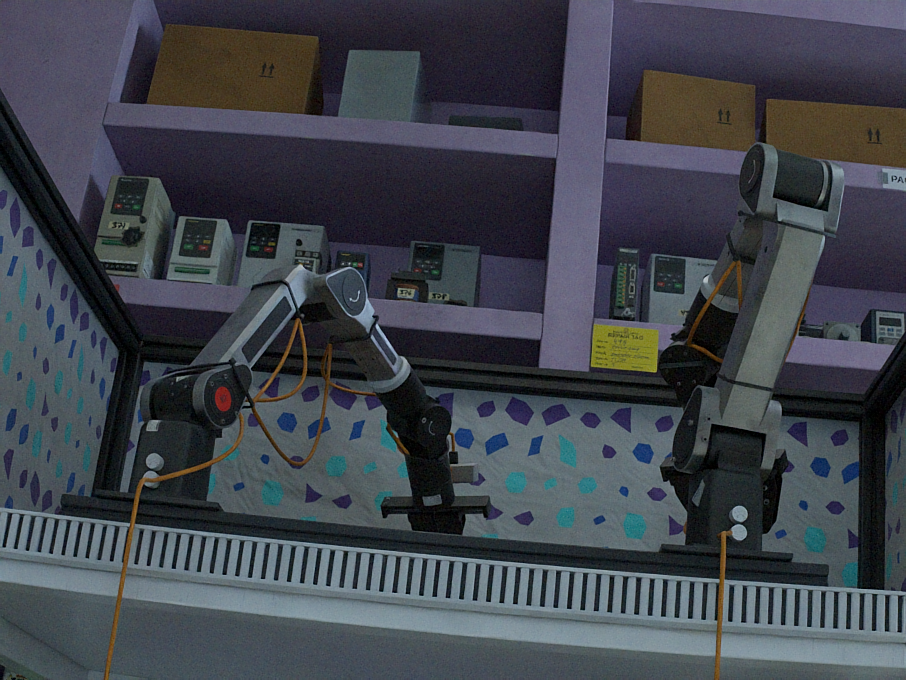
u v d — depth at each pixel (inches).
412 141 116.67
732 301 58.58
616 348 108.88
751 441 55.81
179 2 129.06
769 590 50.57
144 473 55.00
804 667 51.93
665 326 109.72
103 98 119.02
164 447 55.30
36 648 79.77
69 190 115.47
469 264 124.35
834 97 132.26
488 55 132.60
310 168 121.88
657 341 109.05
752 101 122.43
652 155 115.81
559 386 97.79
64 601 66.55
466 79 136.88
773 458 55.81
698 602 50.39
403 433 73.11
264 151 119.86
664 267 123.87
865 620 49.84
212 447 57.26
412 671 73.54
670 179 117.11
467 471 76.83
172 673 85.90
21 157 74.08
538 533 95.27
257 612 52.40
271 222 126.52
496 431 98.28
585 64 119.49
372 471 97.43
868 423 95.86
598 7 121.87
